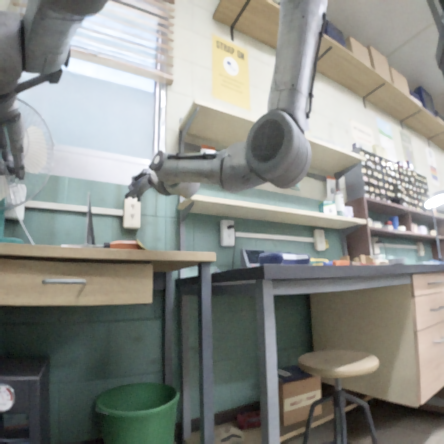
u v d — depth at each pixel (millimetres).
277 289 709
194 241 1352
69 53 350
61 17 214
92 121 1300
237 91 1666
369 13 2098
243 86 1697
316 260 1048
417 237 2328
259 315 687
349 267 810
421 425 1267
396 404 1591
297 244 1688
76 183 1132
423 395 978
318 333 1497
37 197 1048
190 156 608
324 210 1716
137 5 1409
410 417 1387
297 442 1326
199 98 1518
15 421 647
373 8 2048
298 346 1558
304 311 1623
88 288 680
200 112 1246
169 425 823
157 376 1156
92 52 1269
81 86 1302
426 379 1005
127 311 1145
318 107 2049
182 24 1554
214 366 1290
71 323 1034
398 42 2357
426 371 1012
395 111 2614
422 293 1080
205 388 790
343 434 840
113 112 1362
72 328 1032
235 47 1727
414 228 2329
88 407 1005
